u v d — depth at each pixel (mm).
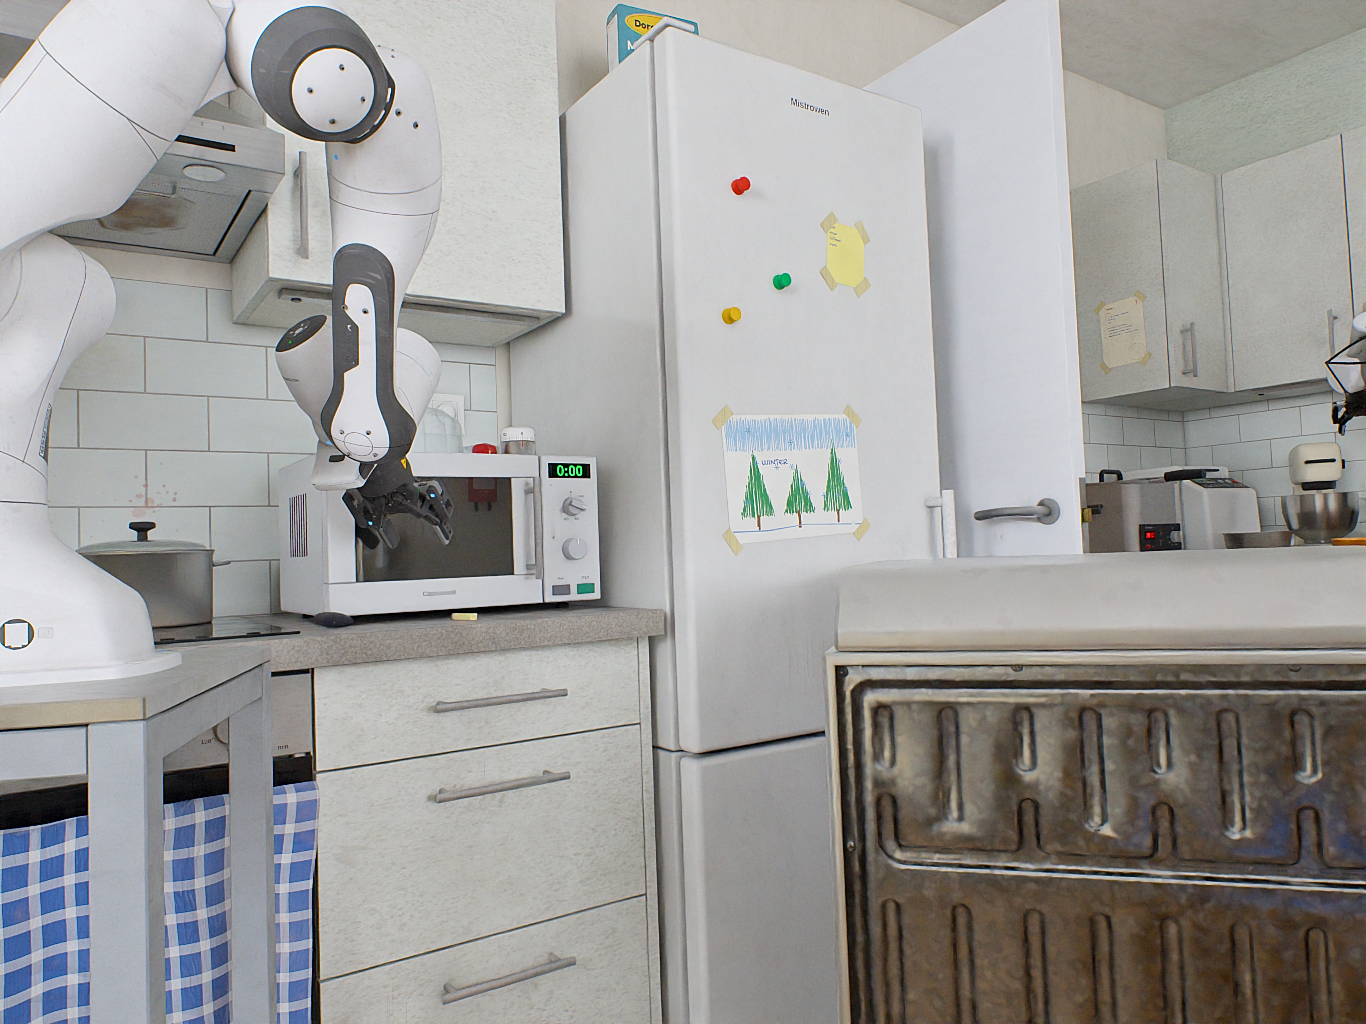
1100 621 1023
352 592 1407
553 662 1455
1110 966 1016
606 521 1709
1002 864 1053
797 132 1678
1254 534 2720
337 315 967
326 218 1551
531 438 1700
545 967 1374
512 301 1726
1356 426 3115
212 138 1324
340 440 1042
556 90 1801
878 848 1081
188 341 1727
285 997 1165
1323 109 3191
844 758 1110
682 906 1530
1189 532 2970
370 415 1024
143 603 826
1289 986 965
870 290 1756
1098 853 1019
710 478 1530
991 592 1085
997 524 1916
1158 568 1058
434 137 922
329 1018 1248
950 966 1055
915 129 1850
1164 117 3639
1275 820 973
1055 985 1025
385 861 1299
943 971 1057
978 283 1951
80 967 1044
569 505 1589
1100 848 1017
